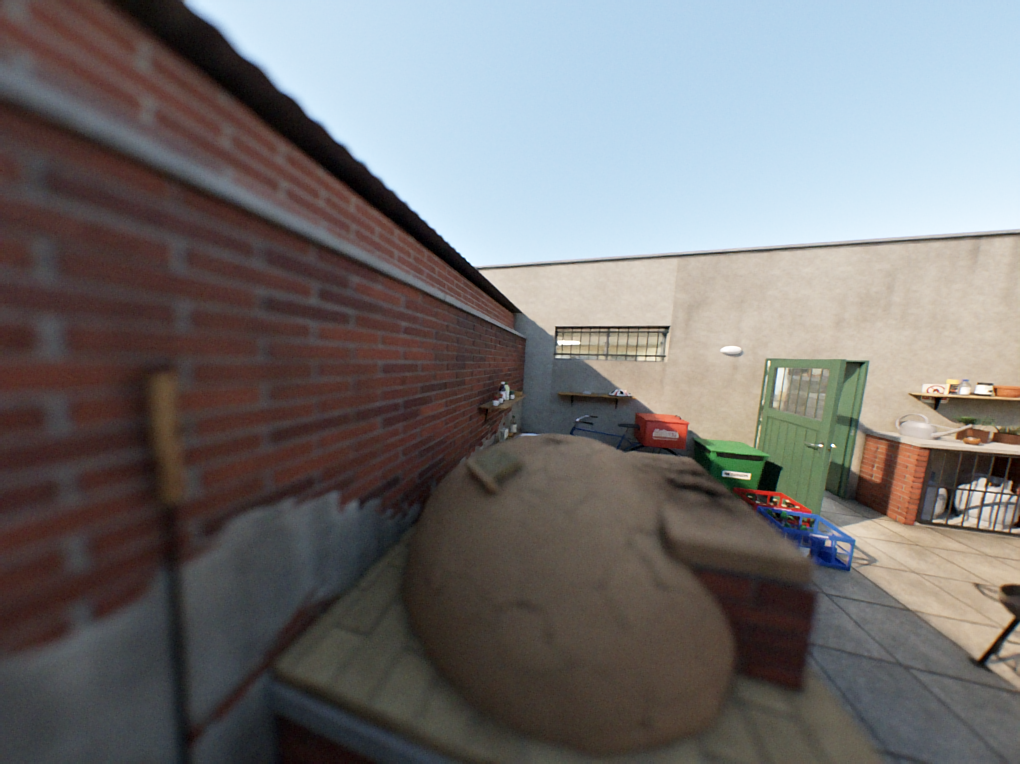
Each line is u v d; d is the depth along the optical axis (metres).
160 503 0.447
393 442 1.062
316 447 0.746
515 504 0.787
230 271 0.533
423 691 0.619
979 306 2.474
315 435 0.740
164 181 0.442
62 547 0.376
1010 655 1.300
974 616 1.503
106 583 0.415
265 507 0.626
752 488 2.622
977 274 2.462
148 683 0.462
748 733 0.564
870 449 2.706
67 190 0.360
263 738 0.656
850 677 1.187
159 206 0.439
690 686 0.568
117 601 0.426
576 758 0.521
